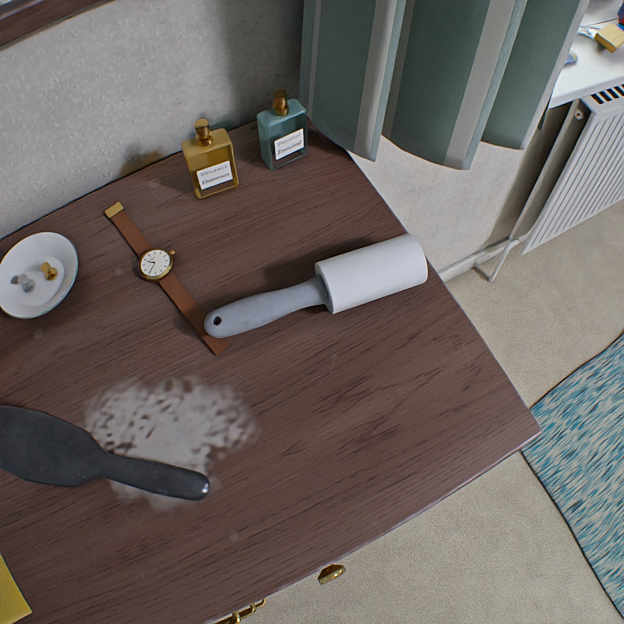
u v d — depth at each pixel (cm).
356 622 116.5
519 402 49.9
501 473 131.6
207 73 58.8
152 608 42.1
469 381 51.0
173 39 52.4
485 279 156.3
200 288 55.8
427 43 47.4
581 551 121.1
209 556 44.3
